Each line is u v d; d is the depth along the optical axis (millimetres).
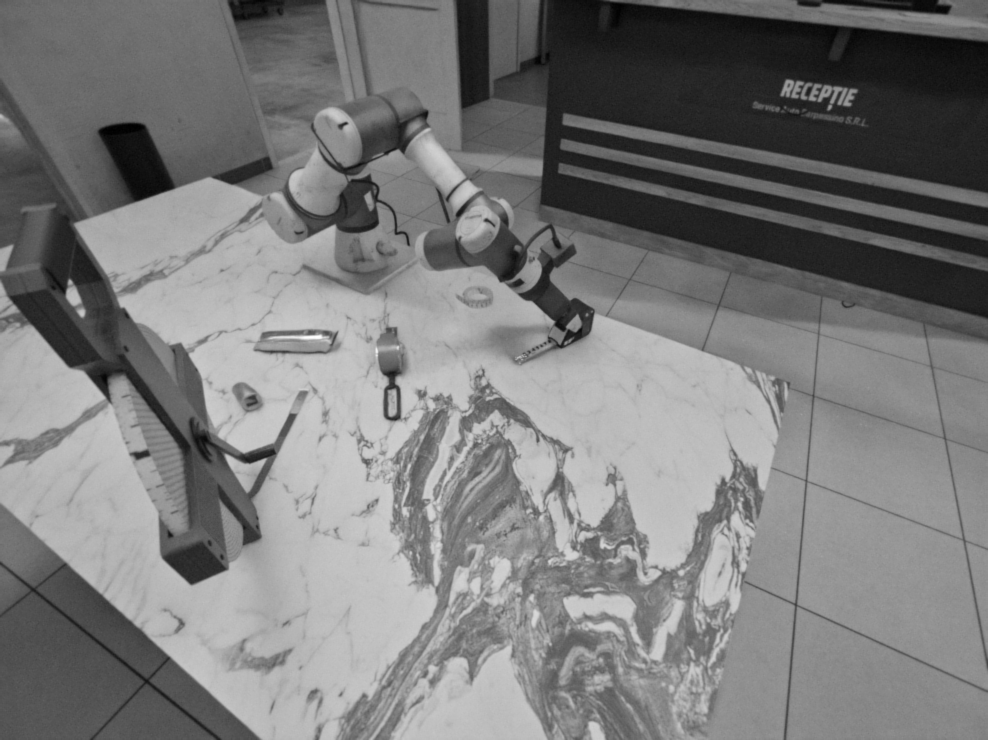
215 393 764
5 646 1124
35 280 294
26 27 2006
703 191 2327
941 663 1182
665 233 2542
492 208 771
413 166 3368
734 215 2330
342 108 658
